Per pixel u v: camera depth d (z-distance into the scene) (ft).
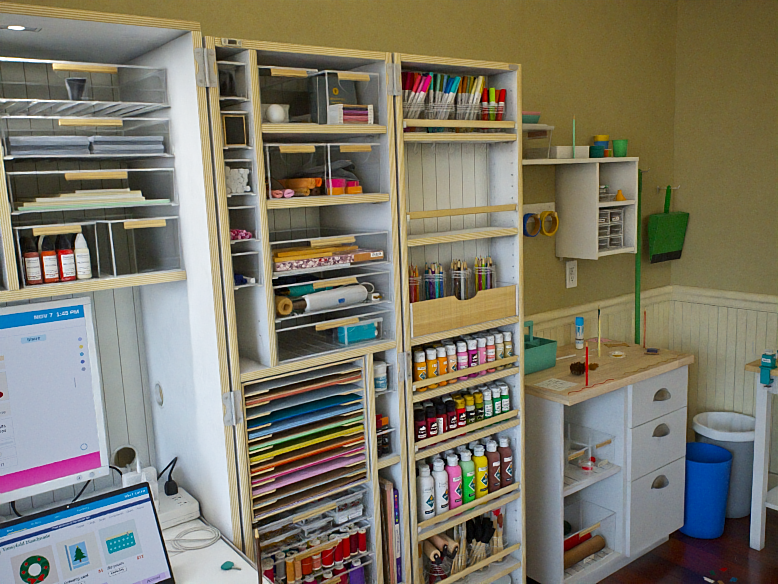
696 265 10.852
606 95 9.772
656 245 10.418
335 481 5.621
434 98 5.961
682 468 9.189
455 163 6.377
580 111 9.474
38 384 5.169
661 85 10.532
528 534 8.252
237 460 4.984
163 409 5.858
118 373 5.921
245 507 5.041
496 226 6.667
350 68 5.699
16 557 4.068
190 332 5.142
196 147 4.625
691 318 11.032
